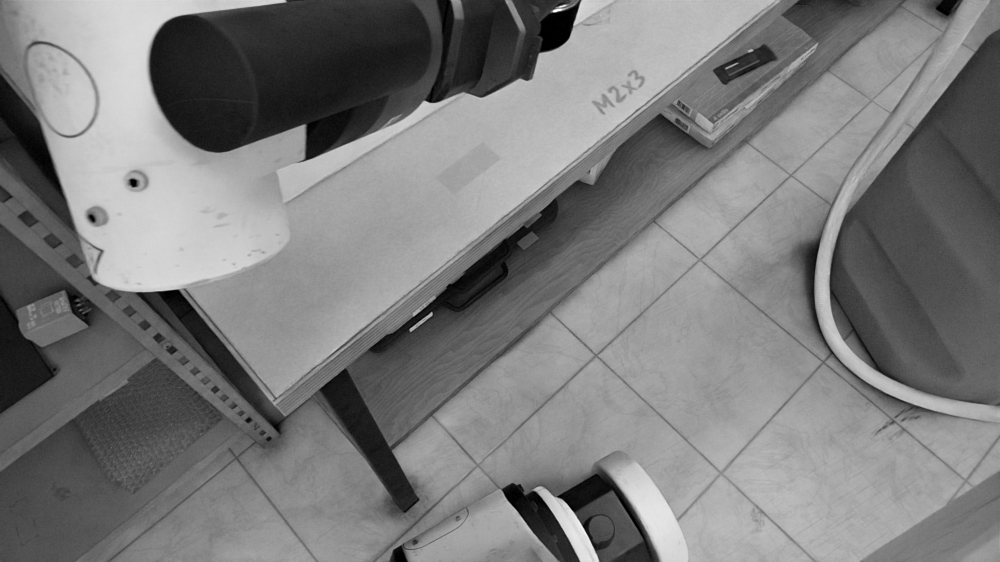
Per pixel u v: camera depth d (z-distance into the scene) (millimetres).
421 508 1245
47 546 1101
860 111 1632
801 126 1613
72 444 1170
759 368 1360
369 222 609
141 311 814
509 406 1325
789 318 1405
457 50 336
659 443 1296
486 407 1324
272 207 244
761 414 1320
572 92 672
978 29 1745
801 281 1441
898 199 1172
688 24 711
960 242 1080
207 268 227
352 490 1257
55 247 670
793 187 1540
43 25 196
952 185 1087
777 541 1223
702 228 1495
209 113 187
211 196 222
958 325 1127
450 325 1134
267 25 189
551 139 648
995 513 80
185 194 217
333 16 213
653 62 689
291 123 202
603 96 670
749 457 1286
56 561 1092
